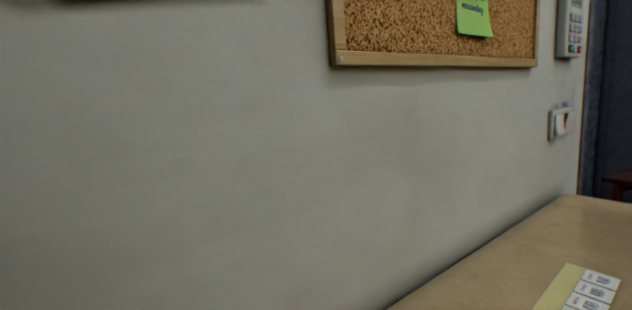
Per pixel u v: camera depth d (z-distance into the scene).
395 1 0.386
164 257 0.264
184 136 0.264
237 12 0.280
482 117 0.557
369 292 0.424
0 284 0.206
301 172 0.338
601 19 1.398
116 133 0.235
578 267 0.486
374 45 0.372
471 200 0.563
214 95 0.276
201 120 0.271
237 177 0.296
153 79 0.246
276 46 0.306
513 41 0.580
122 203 0.242
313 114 0.340
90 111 0.225
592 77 1.404
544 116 0.726
